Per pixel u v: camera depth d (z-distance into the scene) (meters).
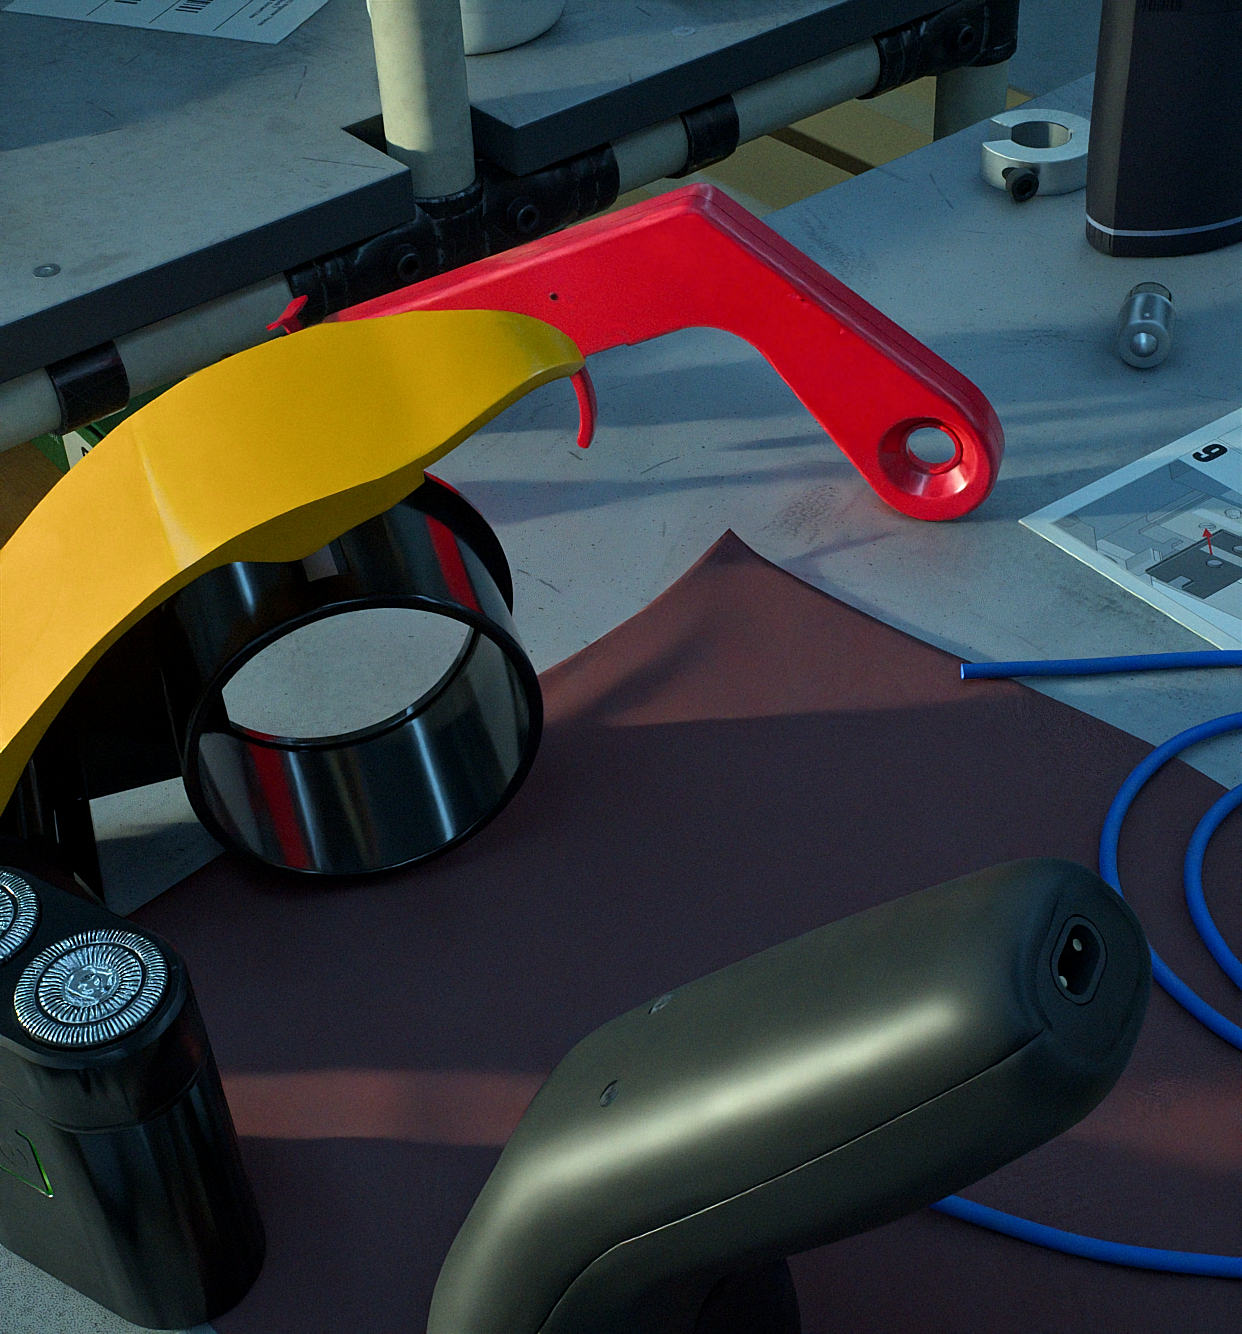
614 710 0.514
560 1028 0.438
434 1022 0.441
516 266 0.557
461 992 0.447
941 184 0.717
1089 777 0.489
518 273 0.557
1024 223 0.694
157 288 0.639
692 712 0.513
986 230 0.691
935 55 0.813
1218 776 0.488
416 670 0.531
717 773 0.496
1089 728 0.502
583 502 0.584
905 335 0.549
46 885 0.370
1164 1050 0.426
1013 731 0.503
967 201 0.707
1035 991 0.260
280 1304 0.391
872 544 0.563
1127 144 0.647
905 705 0.512
